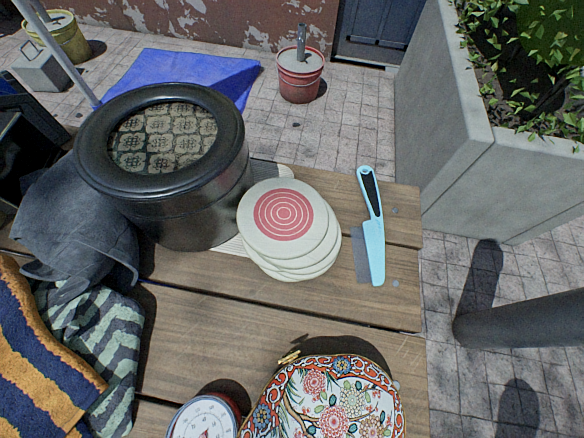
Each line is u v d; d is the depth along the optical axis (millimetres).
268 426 186
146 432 229
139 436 227
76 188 283
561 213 853
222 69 1578
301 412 185
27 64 1277
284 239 255
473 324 808
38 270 260
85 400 206
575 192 754
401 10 1445
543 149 652
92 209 271
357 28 1564
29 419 199
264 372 258
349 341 276
